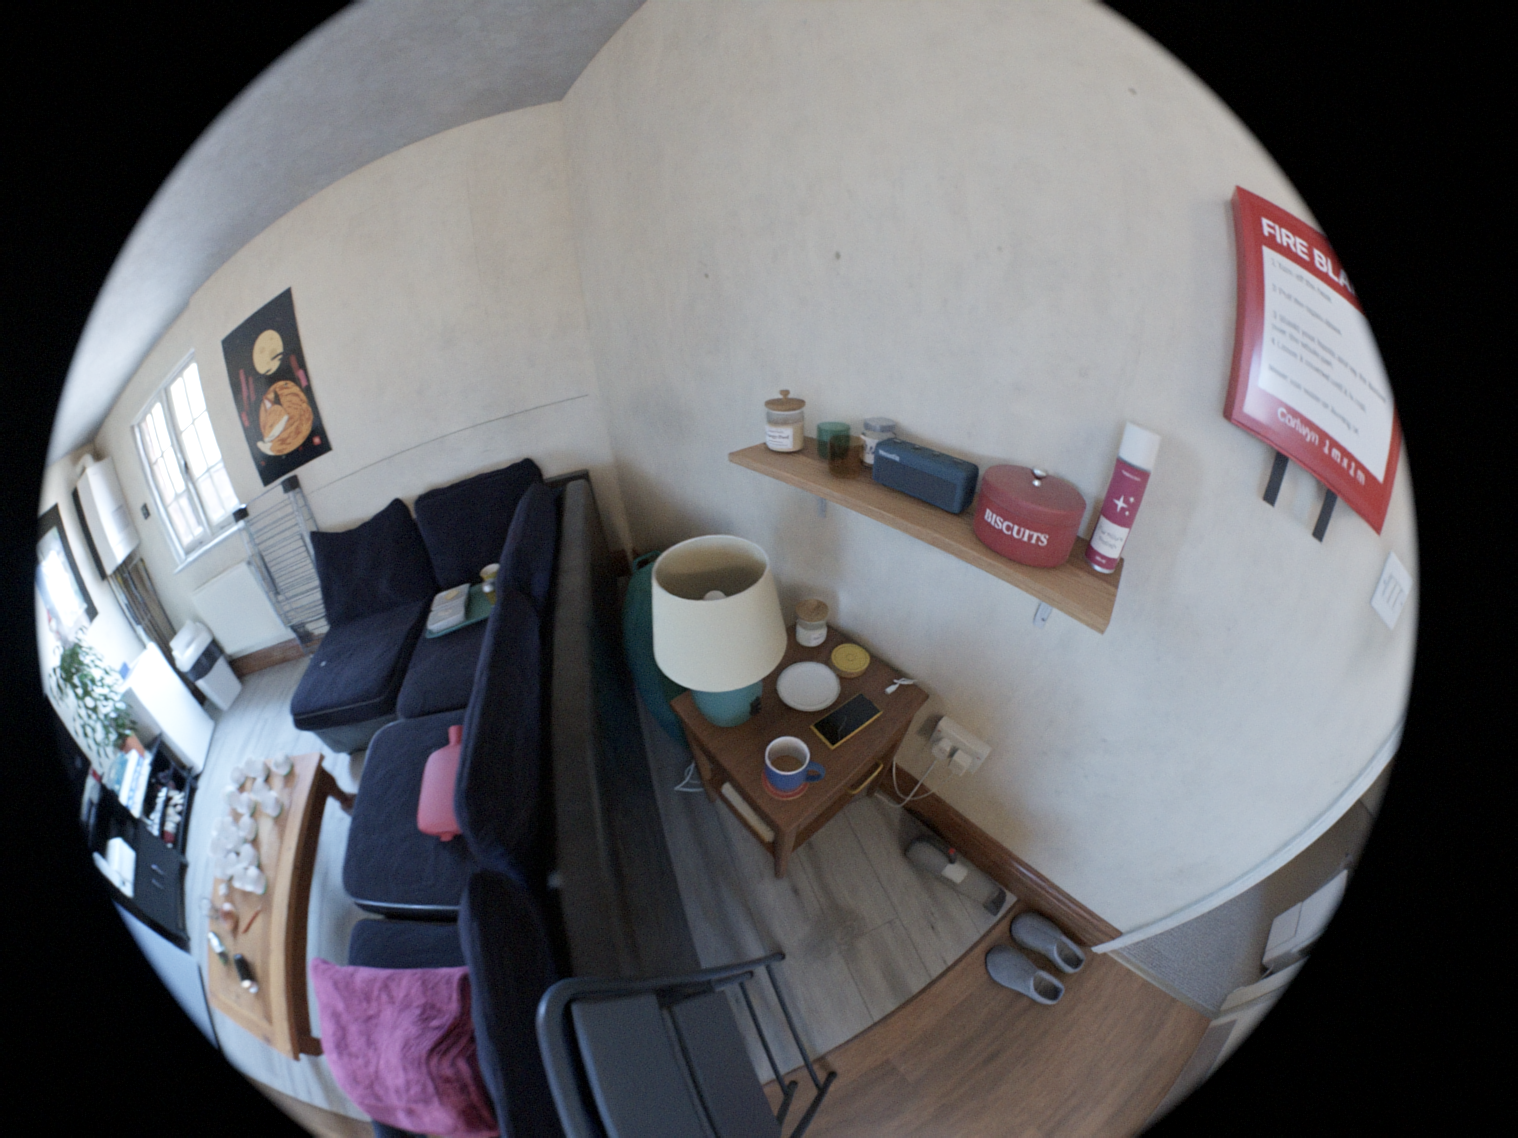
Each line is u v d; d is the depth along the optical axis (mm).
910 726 991
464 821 443
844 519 900
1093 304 312
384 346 1243
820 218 560
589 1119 175
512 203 1100
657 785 1288
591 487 1834
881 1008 636
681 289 966
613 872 493
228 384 863
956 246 420
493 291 1313
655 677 1168
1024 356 436
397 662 1265
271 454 1200
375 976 360
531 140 930
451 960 501
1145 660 427
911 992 655
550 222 1214
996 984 597
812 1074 443
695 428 1232
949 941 751
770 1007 687
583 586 1071
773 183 577
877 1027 591
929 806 1013
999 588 640
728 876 1020
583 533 1321
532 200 1123
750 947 837
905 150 366
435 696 1143
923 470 548
